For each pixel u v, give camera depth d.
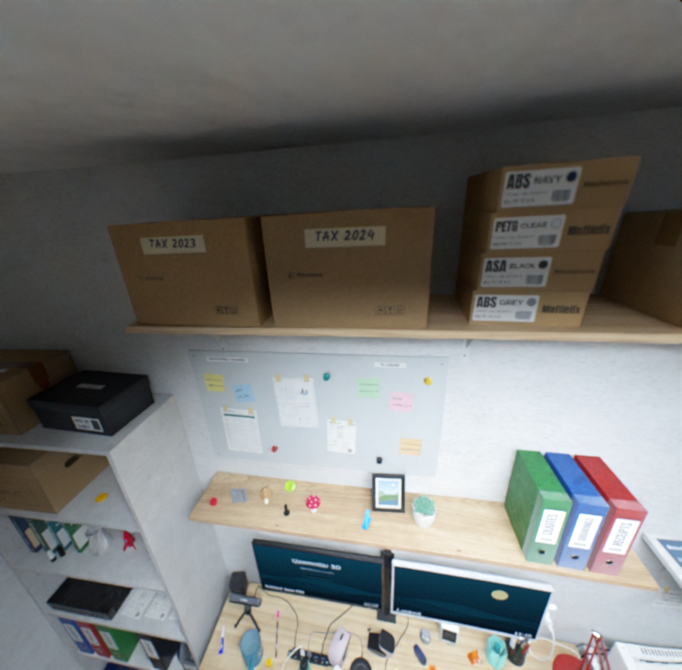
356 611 1.473
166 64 0.328
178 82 0.371
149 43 0.288
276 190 0.840
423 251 0.584
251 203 0.865
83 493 1.228
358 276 0.624
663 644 1.288
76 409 0.963
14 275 1.108
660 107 0.641
